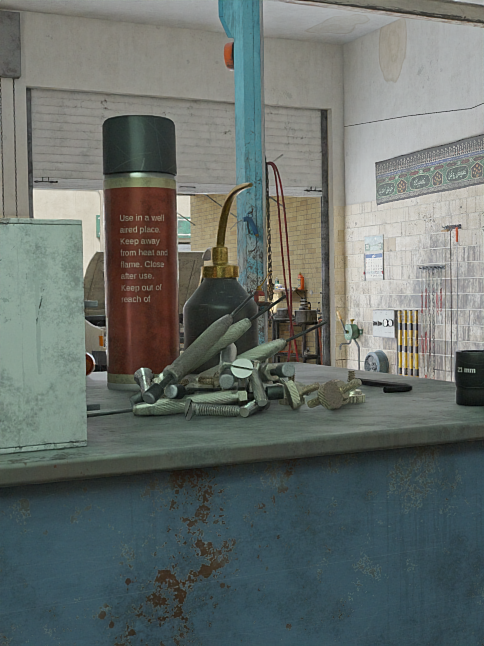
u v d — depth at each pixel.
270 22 9.515
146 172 0.820
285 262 14.008
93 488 0.509
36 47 9.055
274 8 9.046
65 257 0.519
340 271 10.485
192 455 0.519
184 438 0.551
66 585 0.504
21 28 8.991
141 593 0.521
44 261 0.514
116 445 0.529
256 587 0.551
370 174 10.013
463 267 8.628
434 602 0.604
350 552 0.577
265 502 0.552
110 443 0.537
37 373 0.513
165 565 0.527
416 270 9.284
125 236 0.821
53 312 0.517
